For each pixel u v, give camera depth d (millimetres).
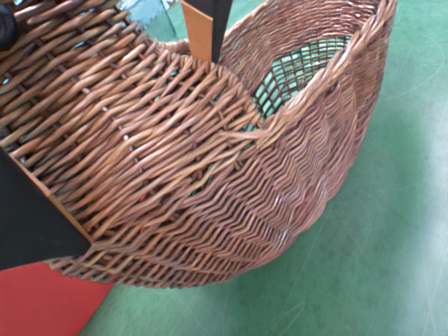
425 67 265
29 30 98
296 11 273
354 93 176
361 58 168
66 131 105
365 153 233
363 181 217
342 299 173
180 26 684
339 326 164
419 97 246
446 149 205
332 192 203
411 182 201
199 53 150
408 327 151
